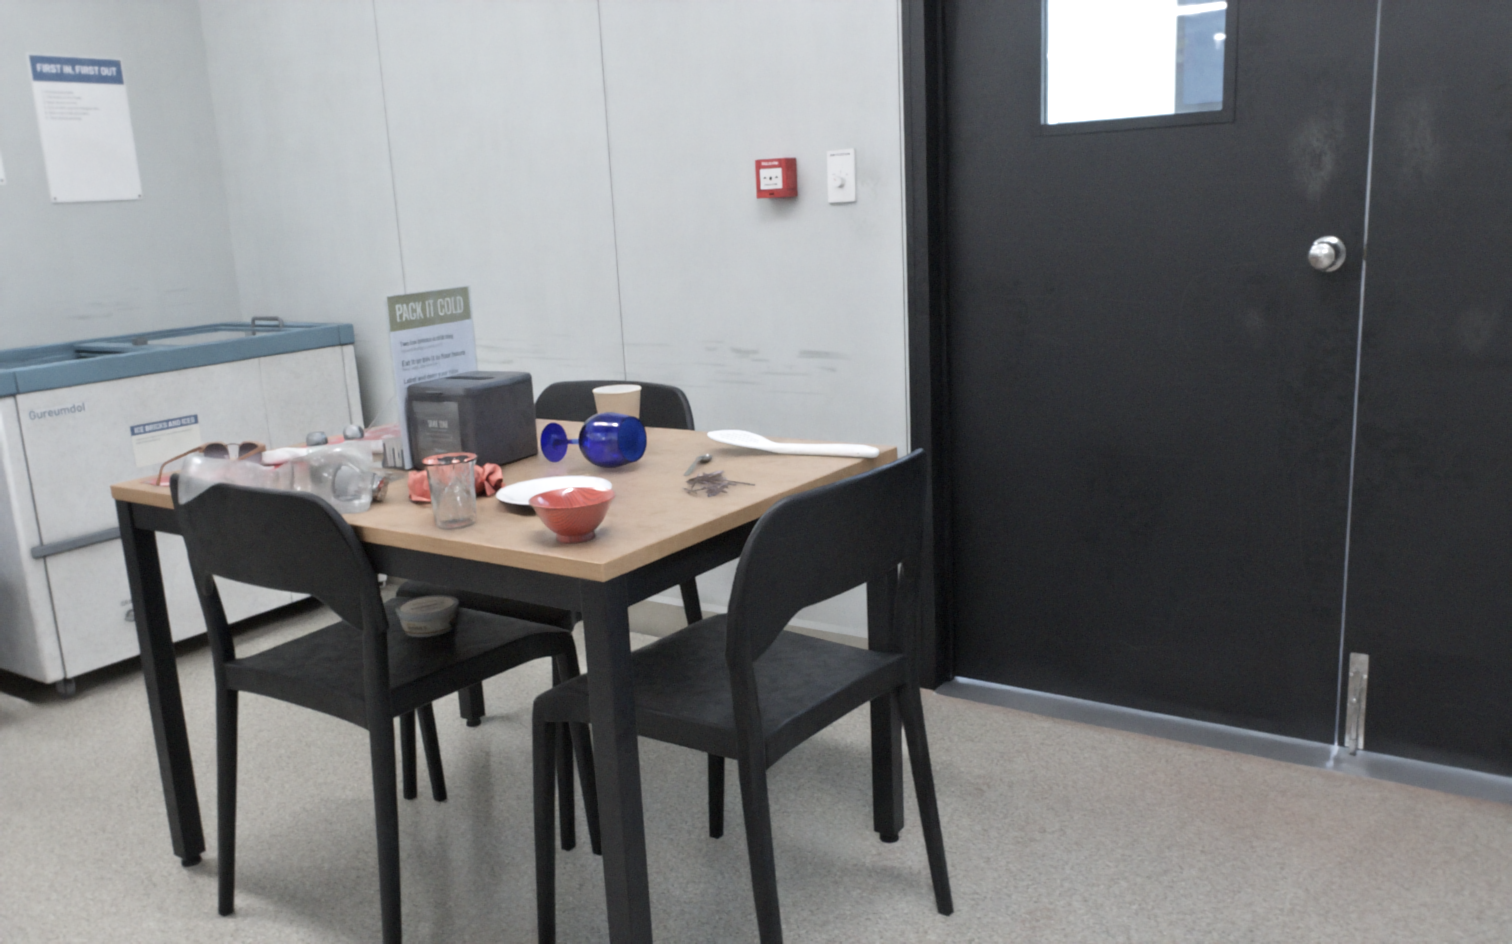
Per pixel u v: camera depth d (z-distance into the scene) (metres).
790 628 3.331
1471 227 2.328
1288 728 2.716
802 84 2.971
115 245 4.020
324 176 4.008
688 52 3.132
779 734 1.794
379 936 2.181
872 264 2.967
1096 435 2.820
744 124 3.085
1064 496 2.894
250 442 2.362
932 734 2.861
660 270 3.326
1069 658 2.973
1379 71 2.359
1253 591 2.696
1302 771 2.588
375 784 1.976
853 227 2.975
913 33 2.775
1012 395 2.914
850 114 2.917
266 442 3.739
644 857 1.749
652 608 3.597
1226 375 2.633
